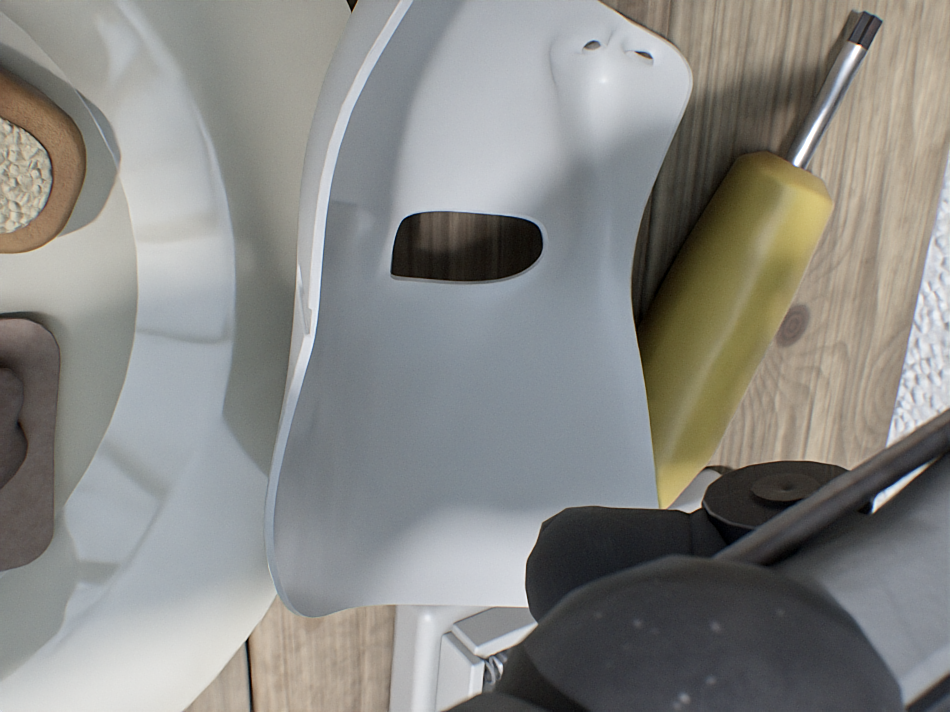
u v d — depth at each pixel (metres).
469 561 0.316
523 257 0.340
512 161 0.292
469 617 0.362
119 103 0.254
